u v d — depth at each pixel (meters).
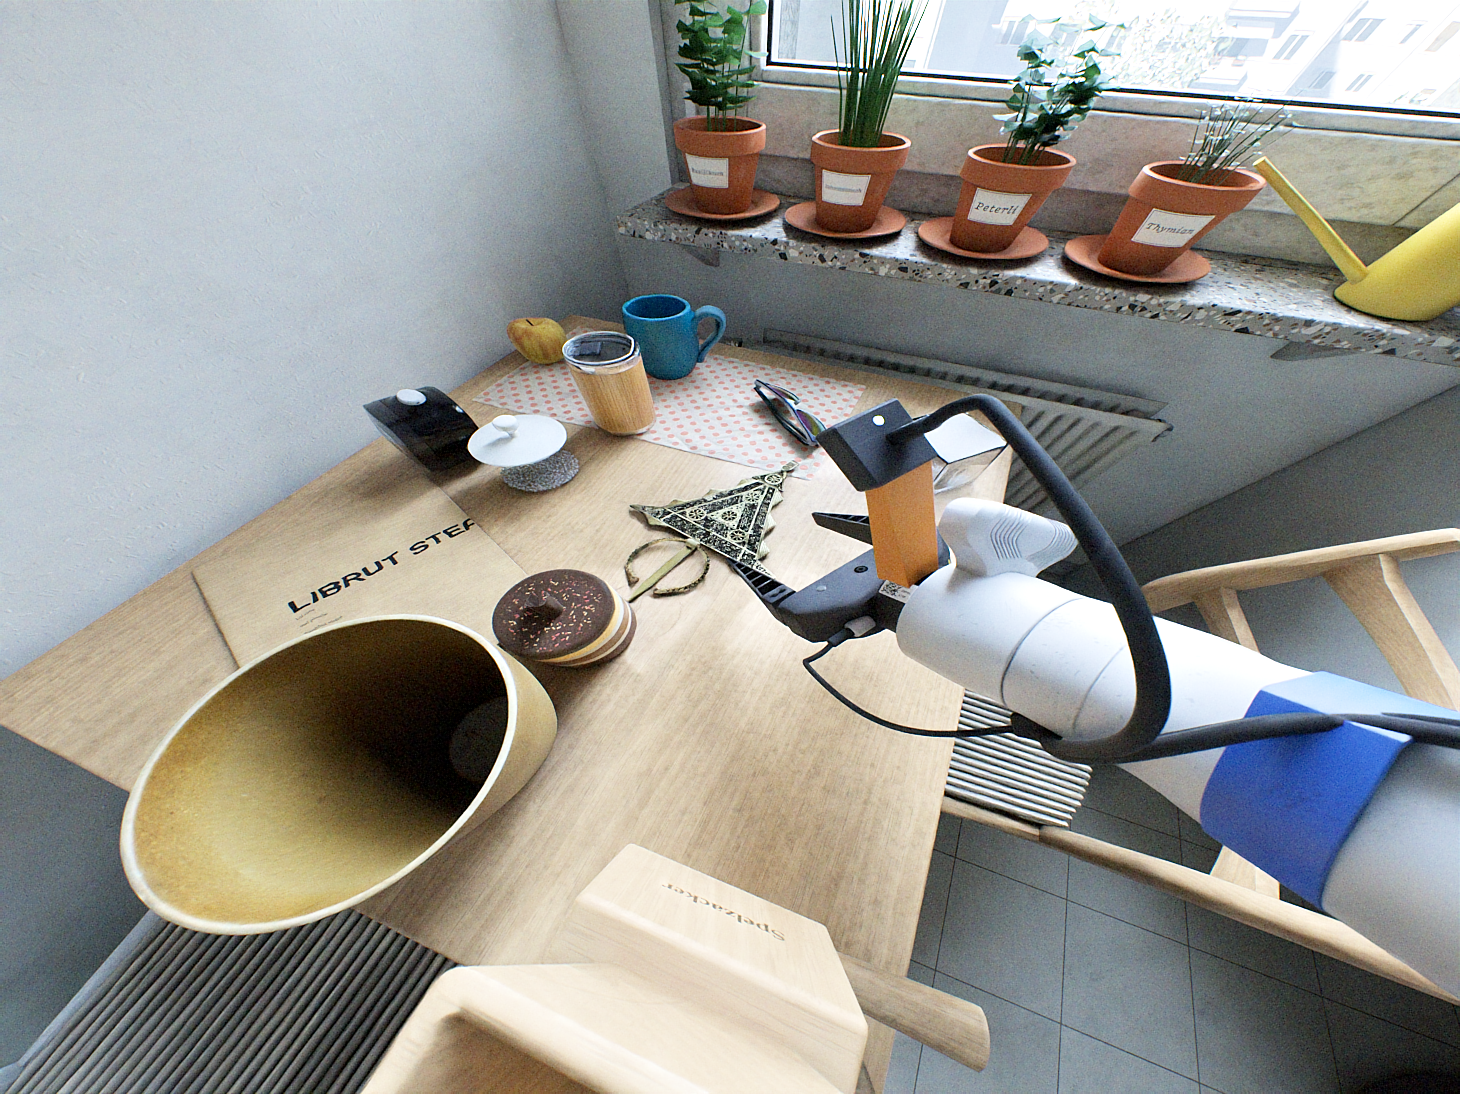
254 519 0.446
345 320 0.463
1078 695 0.149
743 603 0.399
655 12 0.500
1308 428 0.668
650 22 0.499
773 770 0.318
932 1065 0.682
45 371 0.316
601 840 0.291
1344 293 0.455
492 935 0.262
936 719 0.341
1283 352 0.578
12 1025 0.471
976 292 0.646
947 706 0.347
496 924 0.265
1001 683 0.174
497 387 0.587
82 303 0.317
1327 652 0.558
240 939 0.468
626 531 0.446
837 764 0.321
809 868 0.284
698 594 0.404
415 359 0.544
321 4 0.356
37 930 0.454
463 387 0.586
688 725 0.335
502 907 0.270
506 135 0.525
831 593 0.250
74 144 0.289
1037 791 0.555
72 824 0.442
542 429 0.438
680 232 0.567
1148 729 0.102
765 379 0.609
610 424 0.509
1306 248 0.507
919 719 0.341
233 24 0.323
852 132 0.471
